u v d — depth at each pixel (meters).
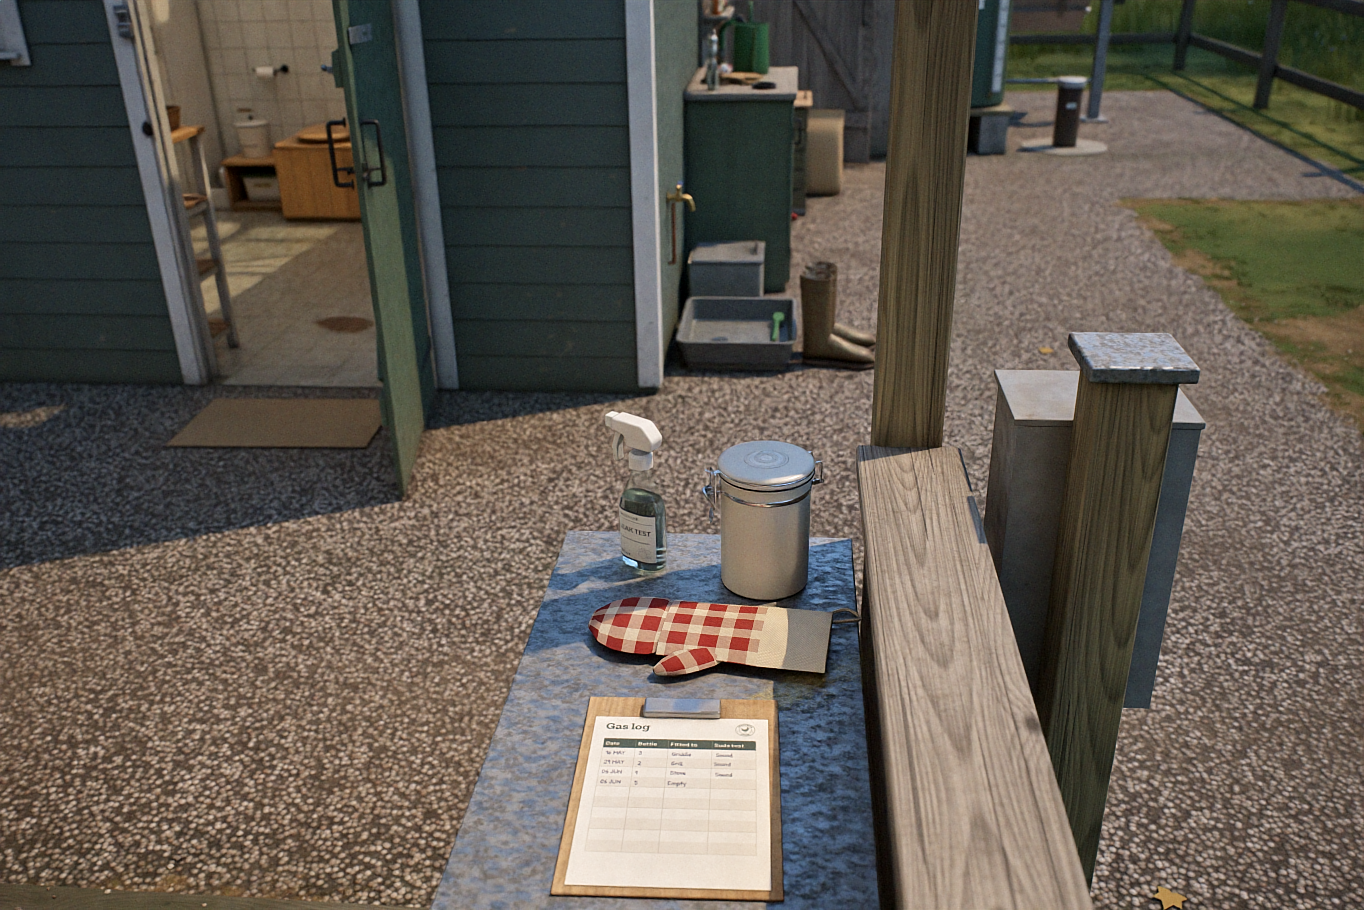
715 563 1.704
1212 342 4.818
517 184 4.138
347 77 3.131
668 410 4.282
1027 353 4.741
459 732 2.647
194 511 3.634
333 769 2.542
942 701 1.101
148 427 4.226
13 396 4.516
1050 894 0.888
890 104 1.481
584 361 4.402
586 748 1.332
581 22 3.887
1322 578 3.169
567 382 4.442
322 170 6.720
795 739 1.346
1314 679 2.769
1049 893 0.889
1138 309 5.210
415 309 4.080
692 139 5.267
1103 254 6.000
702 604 1.559
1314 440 3.954
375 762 2.560
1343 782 2.450
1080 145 8.511
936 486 1.499
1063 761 1.568
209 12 7.007
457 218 4.210
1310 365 4.568
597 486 3.740
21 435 4.181
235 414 4.299
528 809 1.251
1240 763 2.508
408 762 2.558
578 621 1.573
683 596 1.625
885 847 1.268
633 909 1.125
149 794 2.481
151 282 4.423
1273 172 7.637
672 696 1.423
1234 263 5.826
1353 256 5.899
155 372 4.580
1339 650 2.871
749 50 5.575
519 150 4.085
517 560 3.331
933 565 1.323
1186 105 10.024
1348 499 3.572
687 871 1.160
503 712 1.400
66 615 3.113
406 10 3.907
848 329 4.746
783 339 4.833
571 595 1.632
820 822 1.225
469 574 3.266
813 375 4.568
